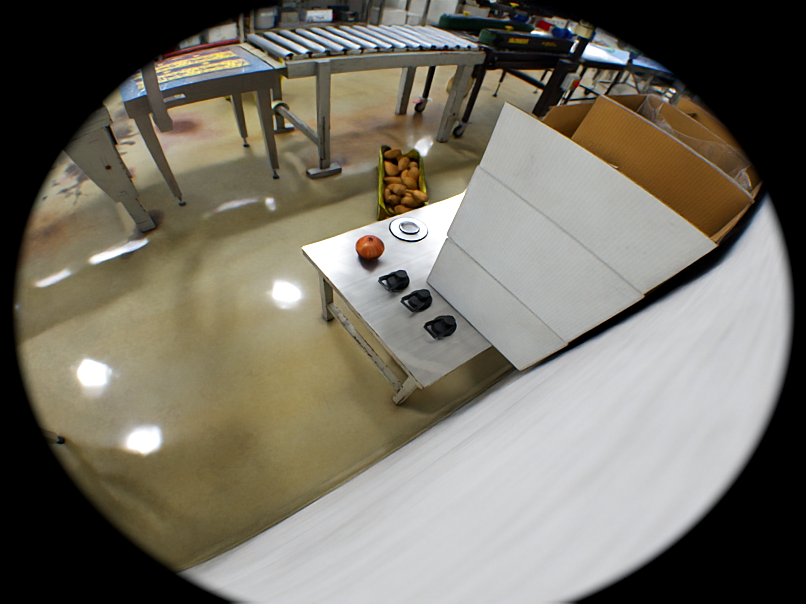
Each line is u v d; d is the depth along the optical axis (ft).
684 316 0.906
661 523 0.240
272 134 5.178
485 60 5.993
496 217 2.075
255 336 4.291
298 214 5.620
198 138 6.483
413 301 2.954
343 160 6.669
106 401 3.513
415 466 1.559
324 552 0.867
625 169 2.093
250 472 3.407
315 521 1.649
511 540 0.385
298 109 7.646
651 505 0.278
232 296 4.560
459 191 6.658
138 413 3.519
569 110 3.643
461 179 6.907
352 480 3.073
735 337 0.502
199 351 4.057
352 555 0.700
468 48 5.610
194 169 5.911
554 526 0.357
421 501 0.851
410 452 2.393
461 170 7.100
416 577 0.423
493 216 2.090
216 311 4.396
